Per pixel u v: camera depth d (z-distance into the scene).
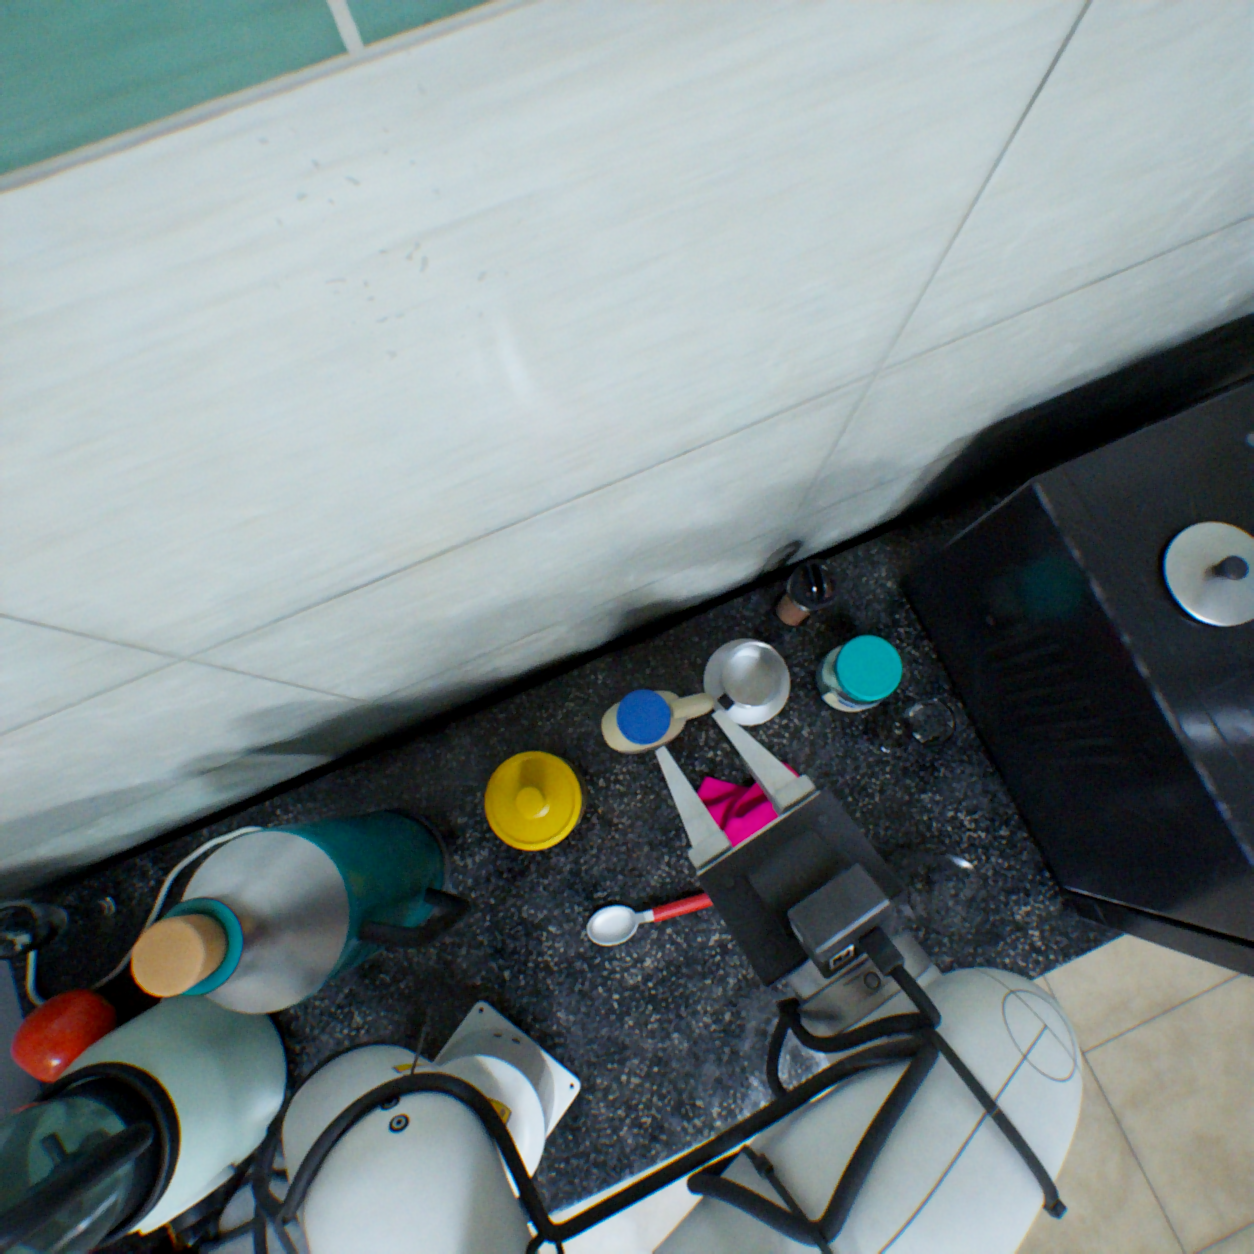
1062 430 0.762
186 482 0.239
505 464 0.319
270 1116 0.672
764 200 0.228
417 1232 0.283
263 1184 0.349
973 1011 0.318
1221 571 0.482
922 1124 0.275
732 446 0.411
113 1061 0.580
